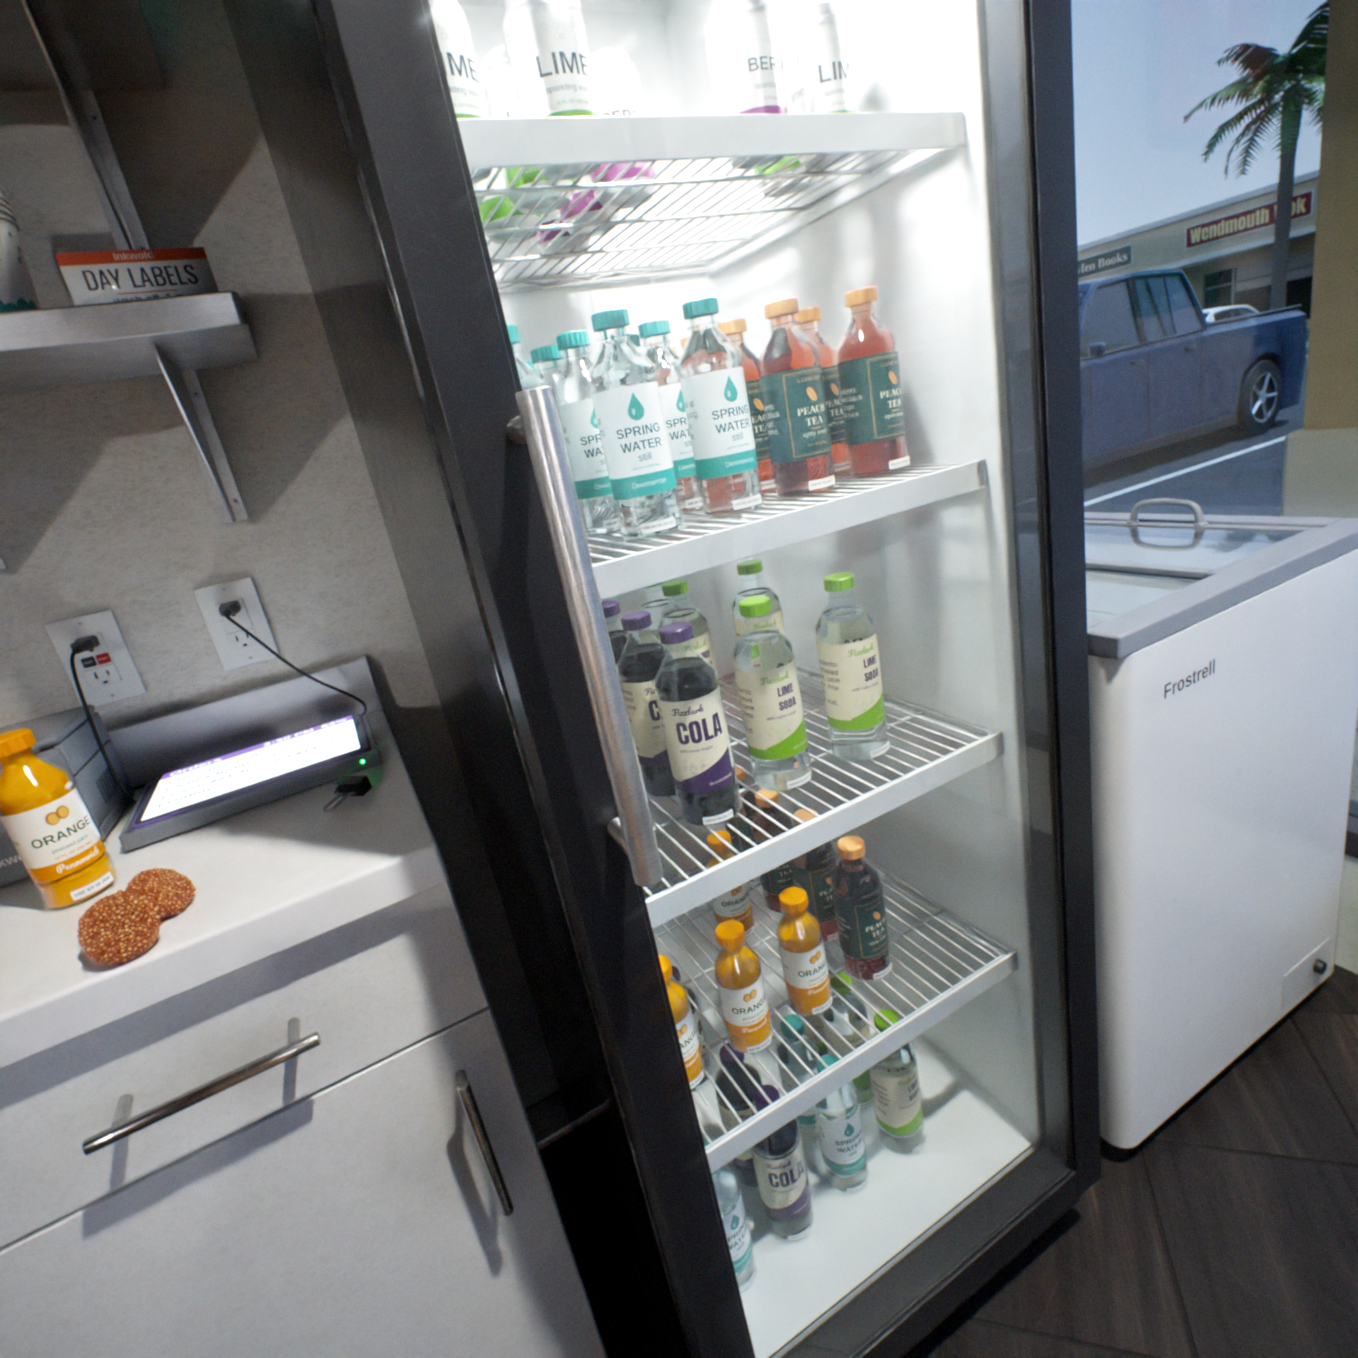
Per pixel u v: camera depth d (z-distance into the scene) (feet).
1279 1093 3.971
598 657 1.557
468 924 4.044
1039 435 2.337
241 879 2.203
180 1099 1.929
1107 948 3.383
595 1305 3.624
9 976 1.939
